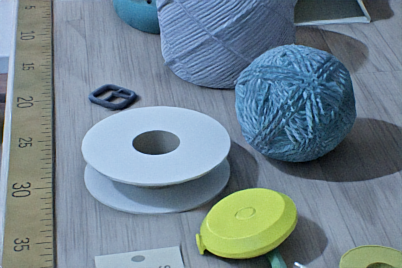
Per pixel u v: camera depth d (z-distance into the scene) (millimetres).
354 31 717
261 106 533
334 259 489
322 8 749
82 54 689
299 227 512
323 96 528
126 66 673
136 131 559
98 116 614
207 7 610
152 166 527
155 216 522
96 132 558
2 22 1138
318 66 534
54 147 583
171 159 533
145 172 522
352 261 453
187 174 520
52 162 564
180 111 578
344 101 535
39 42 700
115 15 746
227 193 540
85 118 612
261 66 541
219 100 630
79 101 631
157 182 514
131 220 519
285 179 551
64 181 552
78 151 579
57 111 620
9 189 540
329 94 530
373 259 456
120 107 619
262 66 540
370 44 698
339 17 734
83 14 748
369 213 522
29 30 718
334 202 531
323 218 519
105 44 703
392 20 733
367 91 638
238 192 510
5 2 1188
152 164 529
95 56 686
